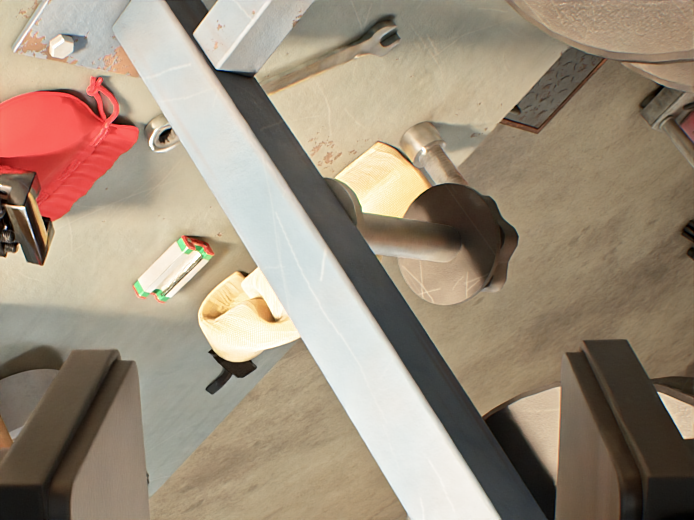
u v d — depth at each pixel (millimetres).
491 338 3781
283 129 683
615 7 567
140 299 1003
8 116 749
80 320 988
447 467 572
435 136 975
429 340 622
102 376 141
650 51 555
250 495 3899
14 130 752
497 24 919
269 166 648
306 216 633
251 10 664
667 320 4428
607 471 116
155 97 707
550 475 591
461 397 604
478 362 3887
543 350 4070
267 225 649
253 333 1003
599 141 3086
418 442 583
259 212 652
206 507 3814
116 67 767
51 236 810
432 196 768
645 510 108
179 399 1172
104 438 131
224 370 1166
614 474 112
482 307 3567
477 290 746
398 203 1008
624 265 3816
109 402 135
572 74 2771
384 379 597
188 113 689
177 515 3762
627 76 2888
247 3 666
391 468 593
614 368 132
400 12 857
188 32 695
